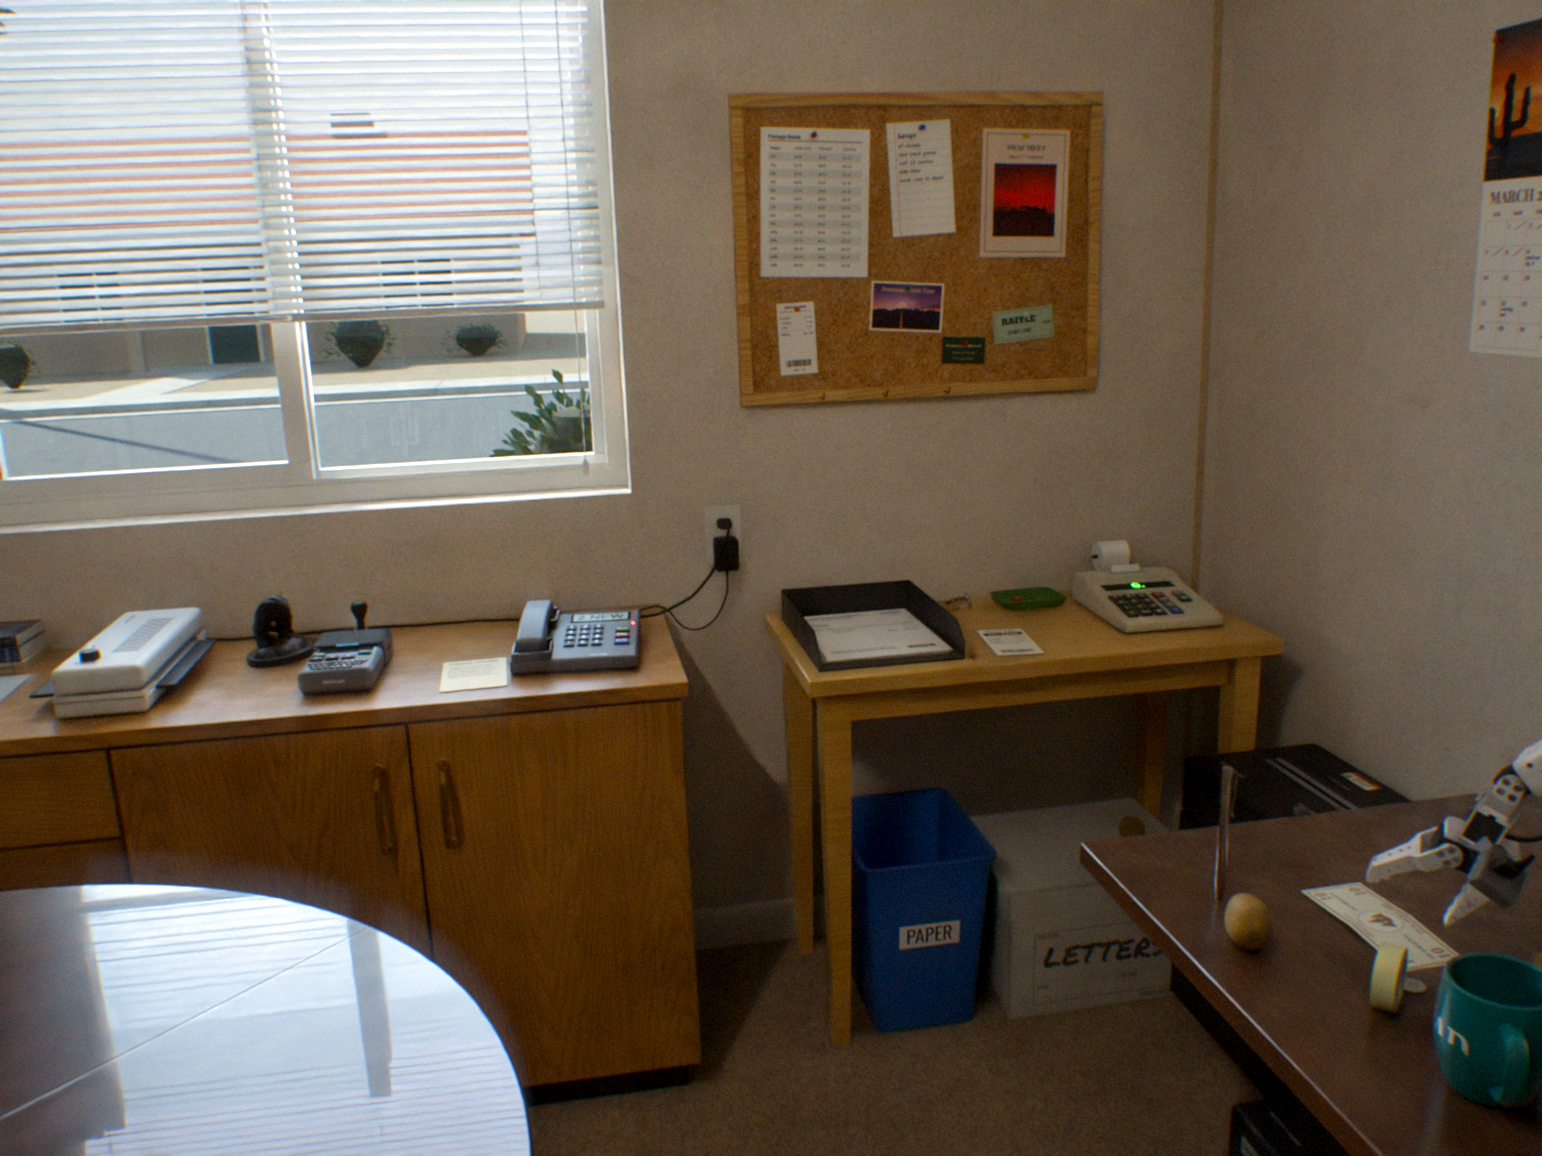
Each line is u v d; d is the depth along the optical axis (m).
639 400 2.274
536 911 1.929
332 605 2.258
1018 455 2.430
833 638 2.184
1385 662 2.021
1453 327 1.807
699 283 2.245
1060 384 2.392
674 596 2.370
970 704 2.099
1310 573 2.211
